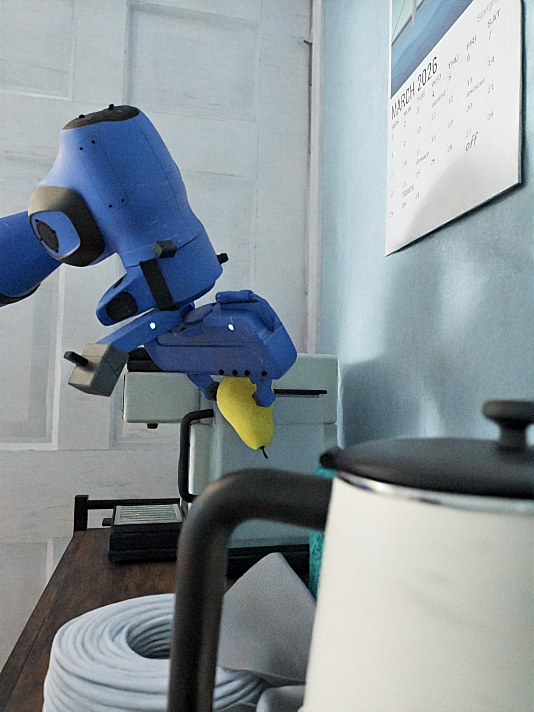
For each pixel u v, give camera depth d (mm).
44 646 482
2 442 1020
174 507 831
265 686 365
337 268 990
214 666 240
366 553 182
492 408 209
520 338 487
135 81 1111
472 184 556
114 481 1049
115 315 508
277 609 397
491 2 538
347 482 199
